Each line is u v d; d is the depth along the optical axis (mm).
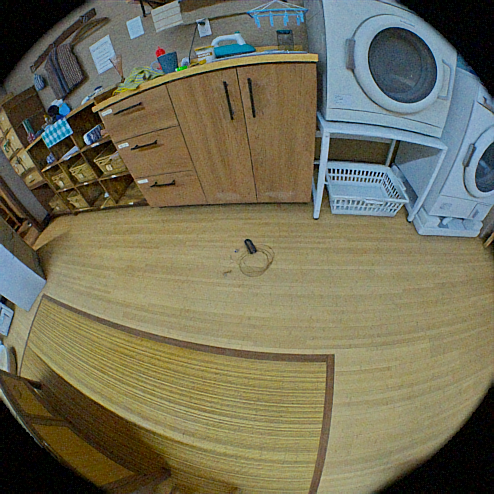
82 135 1004
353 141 1180
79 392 648
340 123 712
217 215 1261
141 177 1105
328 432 487
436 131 565
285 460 442
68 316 949
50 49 546
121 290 1021
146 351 794
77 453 265
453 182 629
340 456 404
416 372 528
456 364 460
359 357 647
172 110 754
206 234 1176
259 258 1020
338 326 747
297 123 749
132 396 657
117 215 1473
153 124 814
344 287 847
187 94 691
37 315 971
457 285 683
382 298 773
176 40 764
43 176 1217
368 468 322
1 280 764
